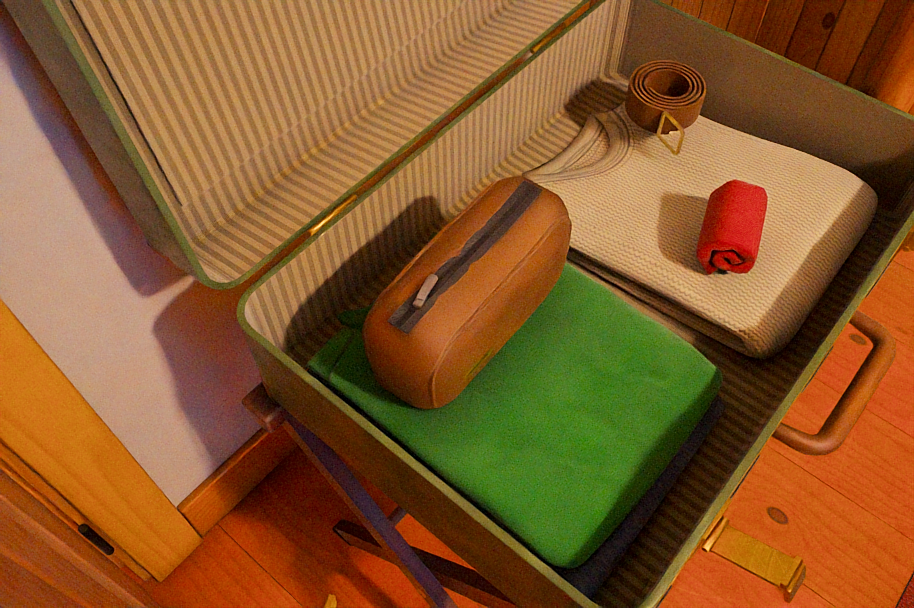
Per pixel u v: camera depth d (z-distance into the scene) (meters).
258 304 0.717
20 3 0.508
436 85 0.849
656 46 0.974
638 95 0.889
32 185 0.671
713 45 0.920
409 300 0.630
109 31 0.586
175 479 1.093
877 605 1.152
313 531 1.219
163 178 0.680
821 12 0.925
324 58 0.753
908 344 1.403
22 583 0.515
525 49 0.875
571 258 0.862
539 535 0.647
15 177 0.655
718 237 0.749
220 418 1.099
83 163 0.699
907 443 1.296
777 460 1.281
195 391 1.018
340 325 0.824
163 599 1.163
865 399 0.679
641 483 0.679
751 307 0.770
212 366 1.017
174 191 0.690
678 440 0.701
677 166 0.899
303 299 0.772
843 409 0.672
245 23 0.671
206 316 0.952
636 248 0.821
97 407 0.887
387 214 0.810
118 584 0.904
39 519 0.757
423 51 0.860
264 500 1.248
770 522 1.223
